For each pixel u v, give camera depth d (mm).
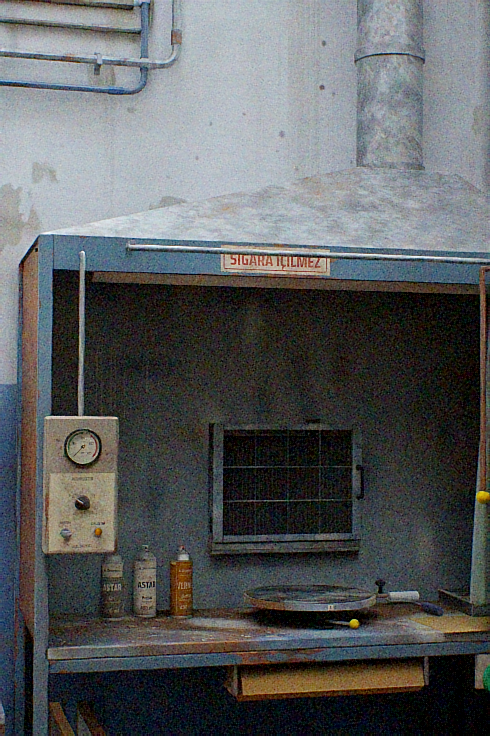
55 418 3058
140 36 3927
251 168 4007
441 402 3965
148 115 3926
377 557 3894
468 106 4209
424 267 3394
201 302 3775
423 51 3915
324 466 3797
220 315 3789
